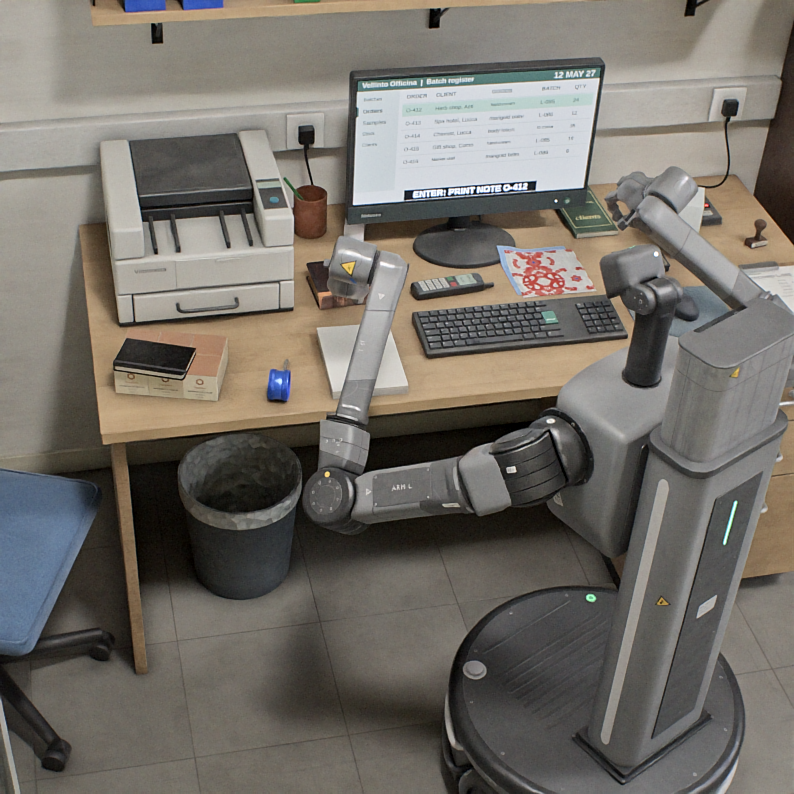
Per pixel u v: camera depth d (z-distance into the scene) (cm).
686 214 311.7
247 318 294.3
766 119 344.5
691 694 265.4
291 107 311.8
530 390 280.8
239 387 276.6
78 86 300.3
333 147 323.4
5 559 276.7
